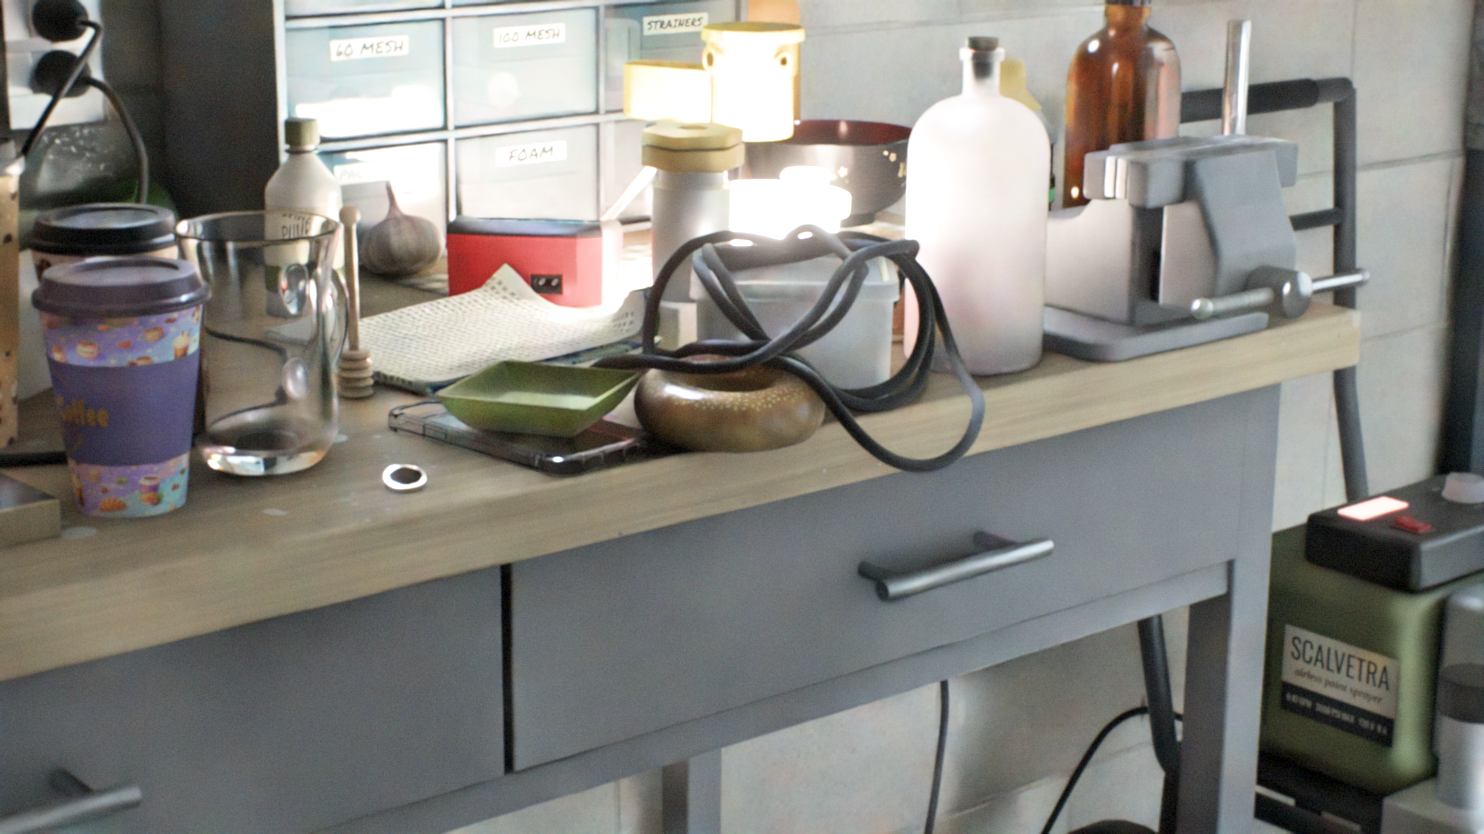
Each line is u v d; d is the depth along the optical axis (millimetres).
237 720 1236
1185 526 1681
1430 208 2930
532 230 1664
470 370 1477
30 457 1305
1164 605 1698
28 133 1811
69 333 1189
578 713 1375
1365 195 2844
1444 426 3038
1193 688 1779
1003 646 1602
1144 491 1646
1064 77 2490
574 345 1539
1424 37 2856
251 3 1737
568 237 1661
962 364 1462
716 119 1809
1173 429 1653
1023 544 1521
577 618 1361
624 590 1378
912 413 1443
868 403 1416
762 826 2430
